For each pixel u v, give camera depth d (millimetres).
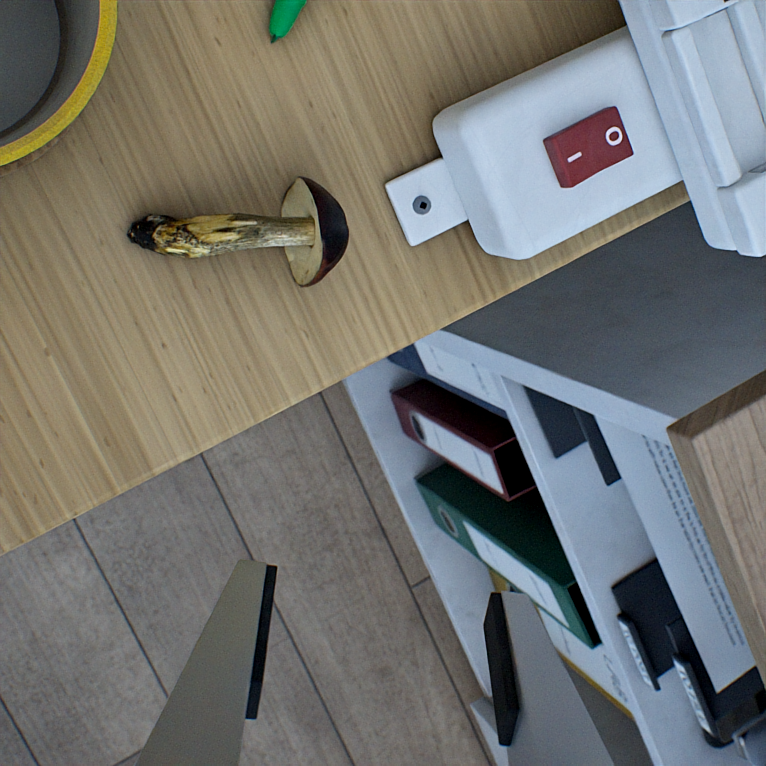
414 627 1259
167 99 400
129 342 403
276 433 1187
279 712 1215
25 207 387
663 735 853
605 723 1114
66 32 372
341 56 420
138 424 406
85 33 325
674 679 852
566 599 881
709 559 764
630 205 428
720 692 777
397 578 1247
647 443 740
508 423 969
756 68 405
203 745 174
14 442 393
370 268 430
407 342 439
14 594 1113
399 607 1251
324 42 417
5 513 394
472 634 1208
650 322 643
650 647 838
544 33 446
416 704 1268
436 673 1273
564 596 882
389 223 431
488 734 1209
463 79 436
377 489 1230
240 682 189
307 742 1228
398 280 435
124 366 403
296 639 1214
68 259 393
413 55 429
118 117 395
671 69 402
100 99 393
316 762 1234
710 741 859
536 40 445
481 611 1209
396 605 1249
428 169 430
